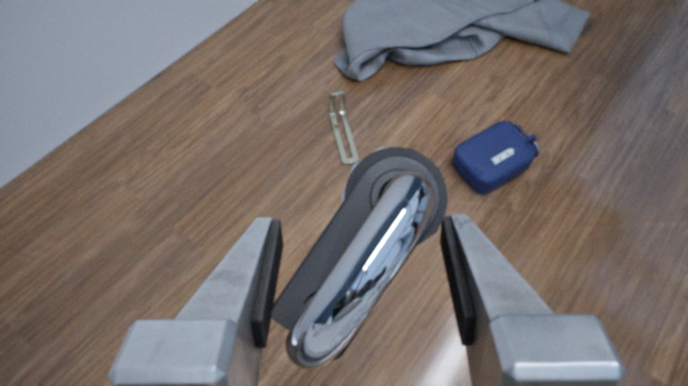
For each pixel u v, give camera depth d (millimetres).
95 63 440
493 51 538
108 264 400
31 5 370
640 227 433
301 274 101
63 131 452
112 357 364
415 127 481
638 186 455
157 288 391
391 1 536
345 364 367
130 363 75
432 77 515
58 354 364
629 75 526
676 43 553
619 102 506
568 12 570
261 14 556
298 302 101
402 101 497
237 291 94
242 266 102
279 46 531
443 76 517
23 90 401
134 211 425
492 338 80
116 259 403
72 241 410
